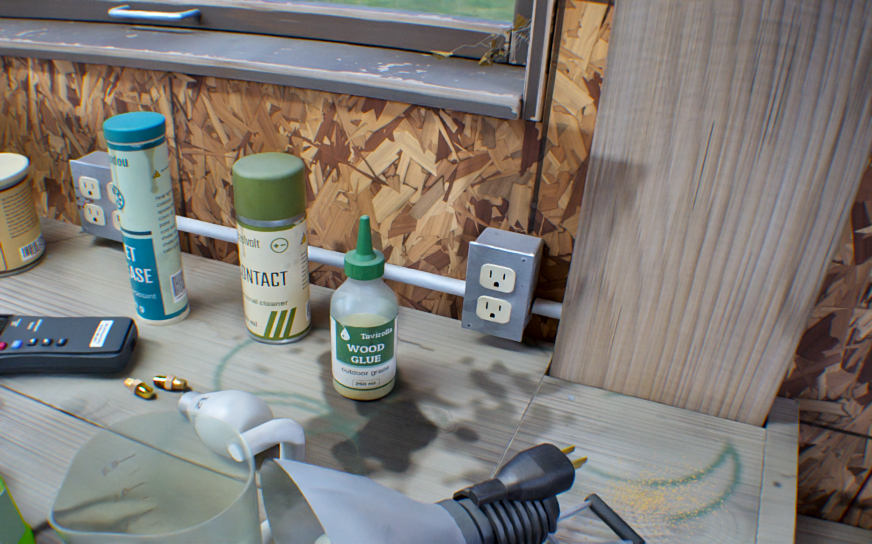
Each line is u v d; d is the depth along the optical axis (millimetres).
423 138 716
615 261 644
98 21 901
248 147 796
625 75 556
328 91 712
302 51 765
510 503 450
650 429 667
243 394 598
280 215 671
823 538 751
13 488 552
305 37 811
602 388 721
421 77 689
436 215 757
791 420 683
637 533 557
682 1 510
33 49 818
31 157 935
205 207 864
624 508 581
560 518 544
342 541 355
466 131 696
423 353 754
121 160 659
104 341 685
